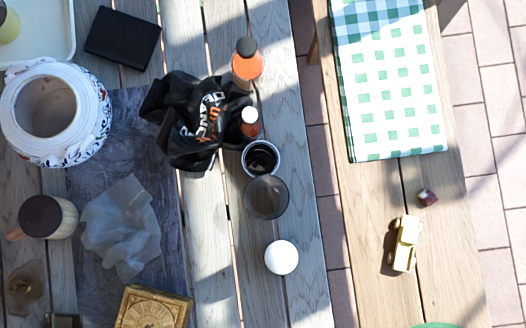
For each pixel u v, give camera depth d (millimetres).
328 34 1694
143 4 1405
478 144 2113
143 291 1249
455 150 1657
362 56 1674
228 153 1366
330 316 1325
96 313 1327
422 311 1629
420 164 1653
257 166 1330
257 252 1341
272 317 1326
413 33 1682
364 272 1622
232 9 1403
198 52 1392
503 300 2055
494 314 2050
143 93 1381
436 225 1635
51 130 1360
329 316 1325
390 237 1632
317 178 2103
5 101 1214
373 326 1606
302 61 2149
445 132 1663
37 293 1333
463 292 1615
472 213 2087
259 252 1341
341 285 2062
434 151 1644
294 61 1388
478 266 1623
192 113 1302
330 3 1693
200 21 1400
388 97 1663
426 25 1696
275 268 1108
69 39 1386
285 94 1380
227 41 1394
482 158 2108
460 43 2153
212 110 1304
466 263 1624
